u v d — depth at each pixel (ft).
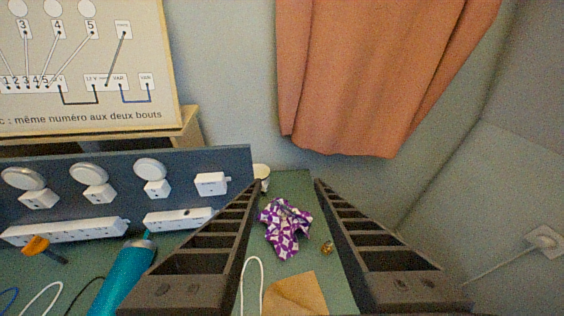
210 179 1.313
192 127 1.755
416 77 1.735
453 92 2.194
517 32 1.772
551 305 1.974
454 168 2.905
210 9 1.420
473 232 2.698
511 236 2.270
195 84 1.747
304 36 1.415
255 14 1.477
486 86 2.204
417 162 2.925
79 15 1.162
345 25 1.409
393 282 0.222
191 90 1.776
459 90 2.188
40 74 1.197
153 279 0.224
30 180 1.157
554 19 1.514
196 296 0.205
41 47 1.169
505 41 1.890
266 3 1.443
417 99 1.823
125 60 1.245
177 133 1.370
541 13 1.570
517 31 1.769
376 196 3.377
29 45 1.159
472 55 1.937
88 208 1.437
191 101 1.841
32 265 1.511
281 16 1.362
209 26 1.485
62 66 1.204
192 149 1.238
